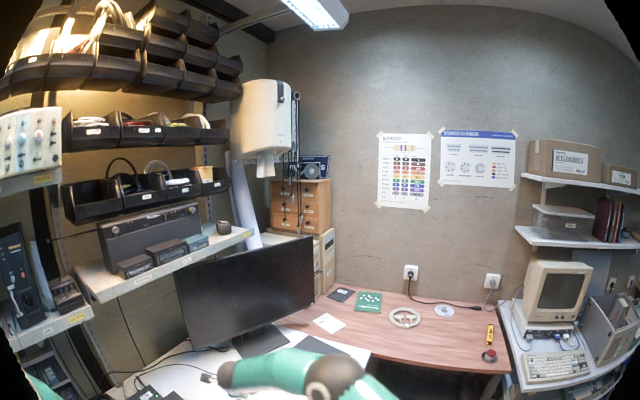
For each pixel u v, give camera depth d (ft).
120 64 1.657
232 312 2.990
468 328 3.598
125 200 1.929
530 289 3.067
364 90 4.530
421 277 4.715
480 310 4.038
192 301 2.626
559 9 2.272
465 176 4.072
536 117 3.335
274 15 2.735
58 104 1.701
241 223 4.330
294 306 3.660
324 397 0.892
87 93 2.043
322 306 4.590
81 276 1.662
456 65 3.758
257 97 3.240
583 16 1.916
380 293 4.926
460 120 3.935
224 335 2.940
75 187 1.824
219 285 2.839
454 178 4.160
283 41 4.997
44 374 0.901
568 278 2.583
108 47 1.571
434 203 4.389
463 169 4.066
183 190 2.564
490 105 3.660
